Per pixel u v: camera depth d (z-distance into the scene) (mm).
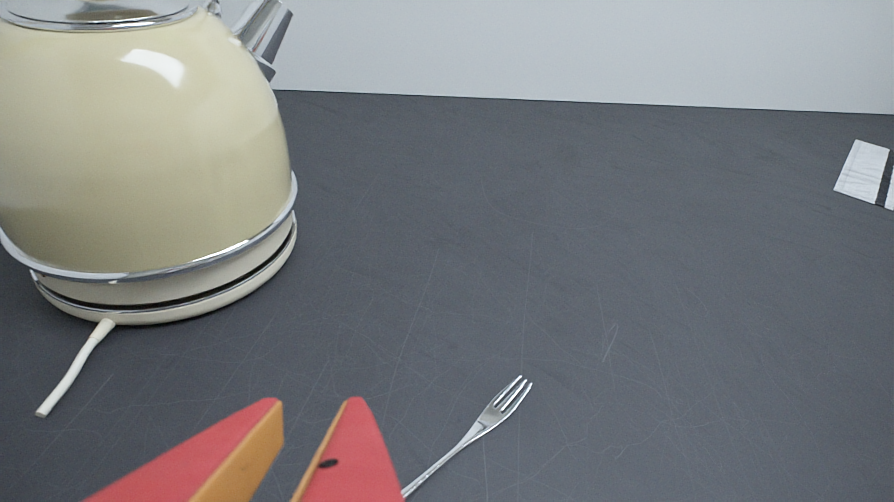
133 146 279
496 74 745
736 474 299
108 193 283
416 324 375
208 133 301
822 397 351
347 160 570
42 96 263
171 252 317
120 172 280
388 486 99
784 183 617
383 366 341
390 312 382
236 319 364
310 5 660
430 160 587
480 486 280
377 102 716
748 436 321
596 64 753
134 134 277
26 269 387
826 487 297
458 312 389
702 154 666
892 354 392
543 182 567
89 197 282
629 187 575
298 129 624
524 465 292
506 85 757
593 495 281
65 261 307
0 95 264
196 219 314
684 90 795
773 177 628
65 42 266
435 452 294
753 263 475
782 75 798
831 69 801
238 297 370
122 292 327
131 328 349
